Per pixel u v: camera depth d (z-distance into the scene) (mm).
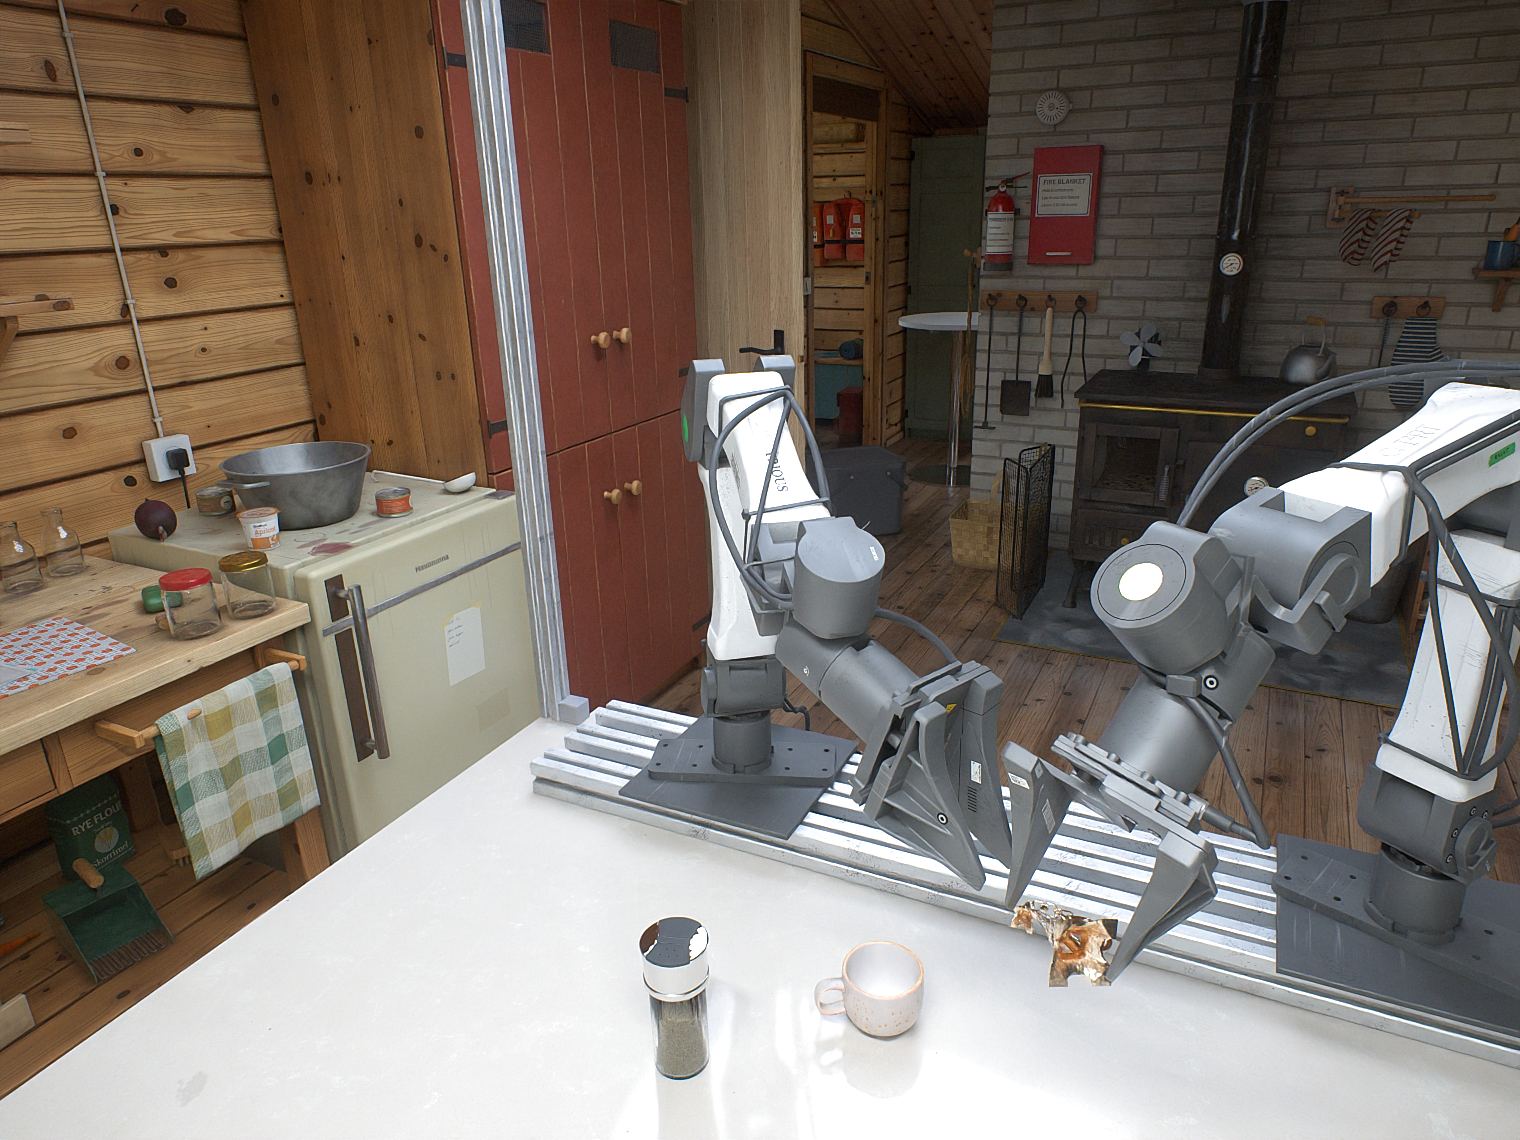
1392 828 773
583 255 2387
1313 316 3381
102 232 1950
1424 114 3268
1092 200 3721
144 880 1934
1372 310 3480
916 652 3340
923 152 5727
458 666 2072
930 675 627
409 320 2184
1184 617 514
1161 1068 755
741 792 1039
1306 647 561
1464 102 3208
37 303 1694
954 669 640
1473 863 755
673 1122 721
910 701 614
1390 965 787
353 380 2322
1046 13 3665
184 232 2093
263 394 2308
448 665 2045
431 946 899
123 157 1966
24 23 1786
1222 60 3467
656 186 2617
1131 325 3868
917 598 3792
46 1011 1620
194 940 1770
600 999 835
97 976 1688
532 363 1149
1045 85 3741
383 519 1997
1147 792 526
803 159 4585
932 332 6034
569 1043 791
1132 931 550
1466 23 3145
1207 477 638
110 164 1947
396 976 865
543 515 1211
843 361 6399
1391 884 803
